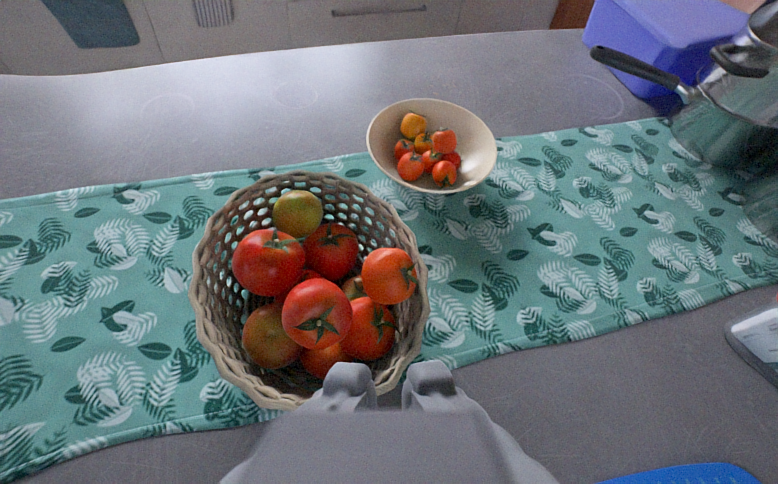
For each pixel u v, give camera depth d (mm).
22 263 432
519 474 100
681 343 449
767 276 510
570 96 679
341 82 645
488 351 425
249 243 358
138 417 361
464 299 456
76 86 593
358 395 146
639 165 601
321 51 685
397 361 335
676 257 514
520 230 515
